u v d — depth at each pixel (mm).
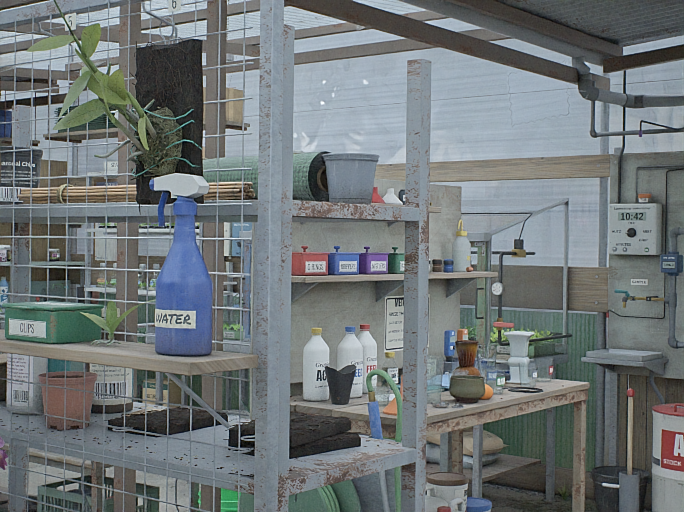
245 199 1642
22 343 1637
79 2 1773
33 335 1651
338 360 3615
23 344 1633
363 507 3237
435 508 3964
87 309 1715
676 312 5418
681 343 5301
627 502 5098
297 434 1775
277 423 1529
